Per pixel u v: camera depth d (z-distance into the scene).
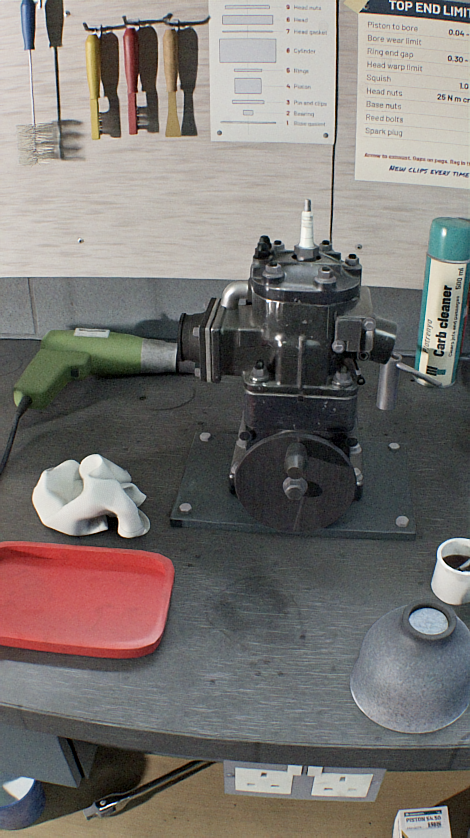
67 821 1.048
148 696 0.548
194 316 0.705
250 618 0.626
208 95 0.897
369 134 0.896
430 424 0.909
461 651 0.512
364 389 0.991
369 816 1.056
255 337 0.668
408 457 0.844
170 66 0.856
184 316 0.709
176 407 0.954
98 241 1.026
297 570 0.681
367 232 0.969
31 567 0.677
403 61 0.836
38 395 0.900
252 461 0.669
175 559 0.697
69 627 0.609
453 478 0.805
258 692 0.551
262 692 0.551
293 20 0.826
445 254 0.895
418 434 0.888
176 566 0.688
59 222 1.017
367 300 0.674
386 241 0.972
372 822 1.044
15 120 0.941
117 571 0.675
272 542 0.718
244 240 1.000
